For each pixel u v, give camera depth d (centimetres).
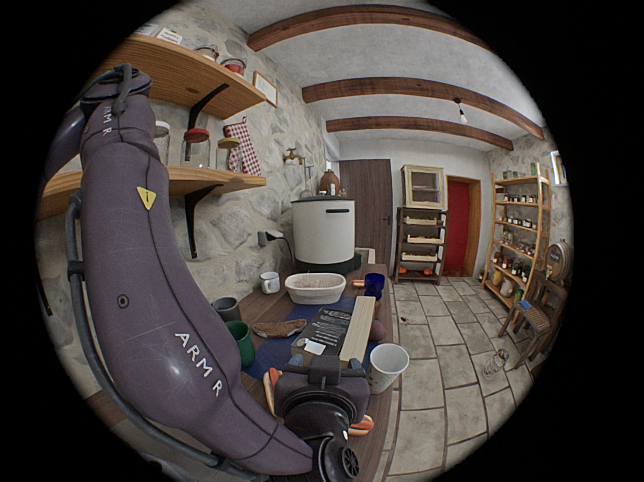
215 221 55.7
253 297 70.8
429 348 104.7
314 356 15.7
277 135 87.7
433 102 95.1
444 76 51.5
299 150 116.8
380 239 254.2
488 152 138.2
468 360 70.0
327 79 98.2
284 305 64.5
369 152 245.2
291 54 66.2
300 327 48.2
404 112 134.1
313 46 57.9
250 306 63.6
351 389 11.3
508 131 57.1
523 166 60.4
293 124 104.8
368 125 165.3
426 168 184.4
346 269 87.4
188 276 5.7
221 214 58.1
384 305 58.3
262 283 74.0
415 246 247.9
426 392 63.4
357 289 74.3
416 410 52.8
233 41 35.2
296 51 63.1
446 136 158.8
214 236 55.7
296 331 47.1
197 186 33.8
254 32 39.0
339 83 98.9
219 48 31.8
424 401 56.8
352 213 85.2
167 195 6.5
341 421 7.7
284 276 93.6
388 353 27.3
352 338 29.9
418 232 241.4
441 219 219.1
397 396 70.3
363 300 37.7
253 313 58.8
